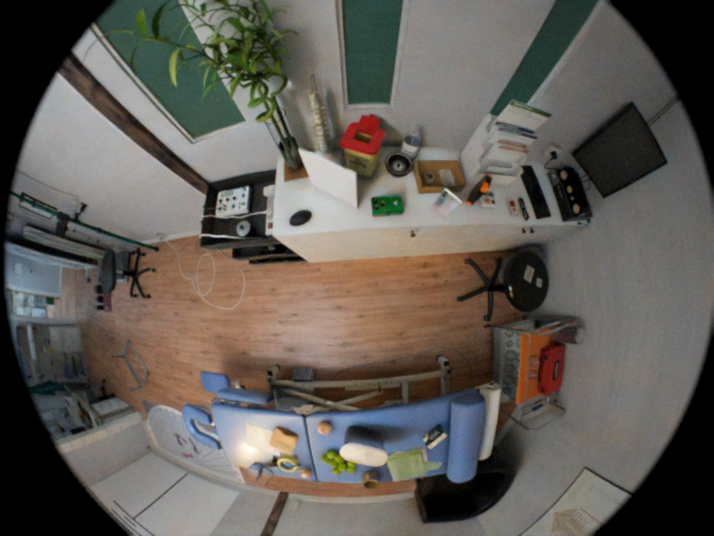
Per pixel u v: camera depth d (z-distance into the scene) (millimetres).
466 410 808
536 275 1081
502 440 1387
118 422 976
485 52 403
